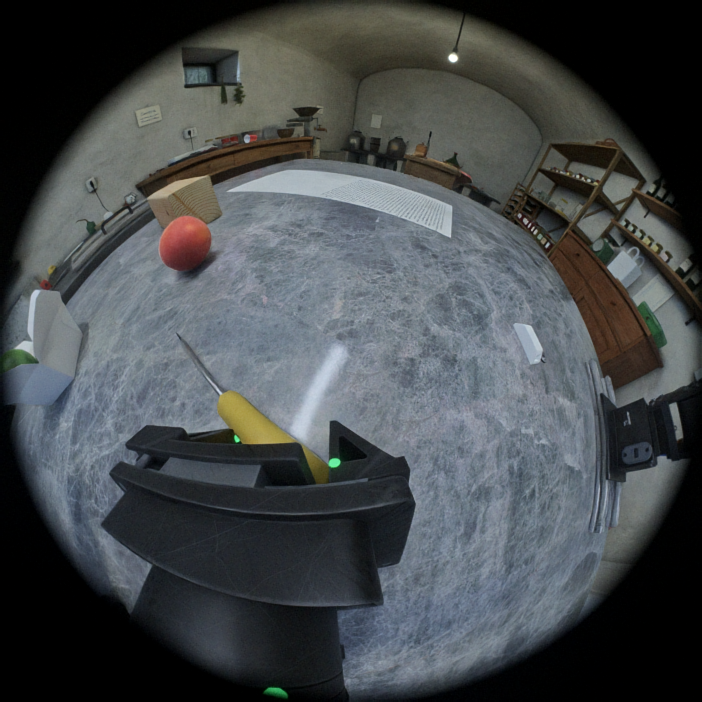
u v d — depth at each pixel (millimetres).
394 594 60
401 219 295
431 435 123
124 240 252
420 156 1091
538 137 980
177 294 160
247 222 246
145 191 546
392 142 2112
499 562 66
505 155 1649
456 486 104
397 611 50
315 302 170
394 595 59
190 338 136
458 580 63
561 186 958
